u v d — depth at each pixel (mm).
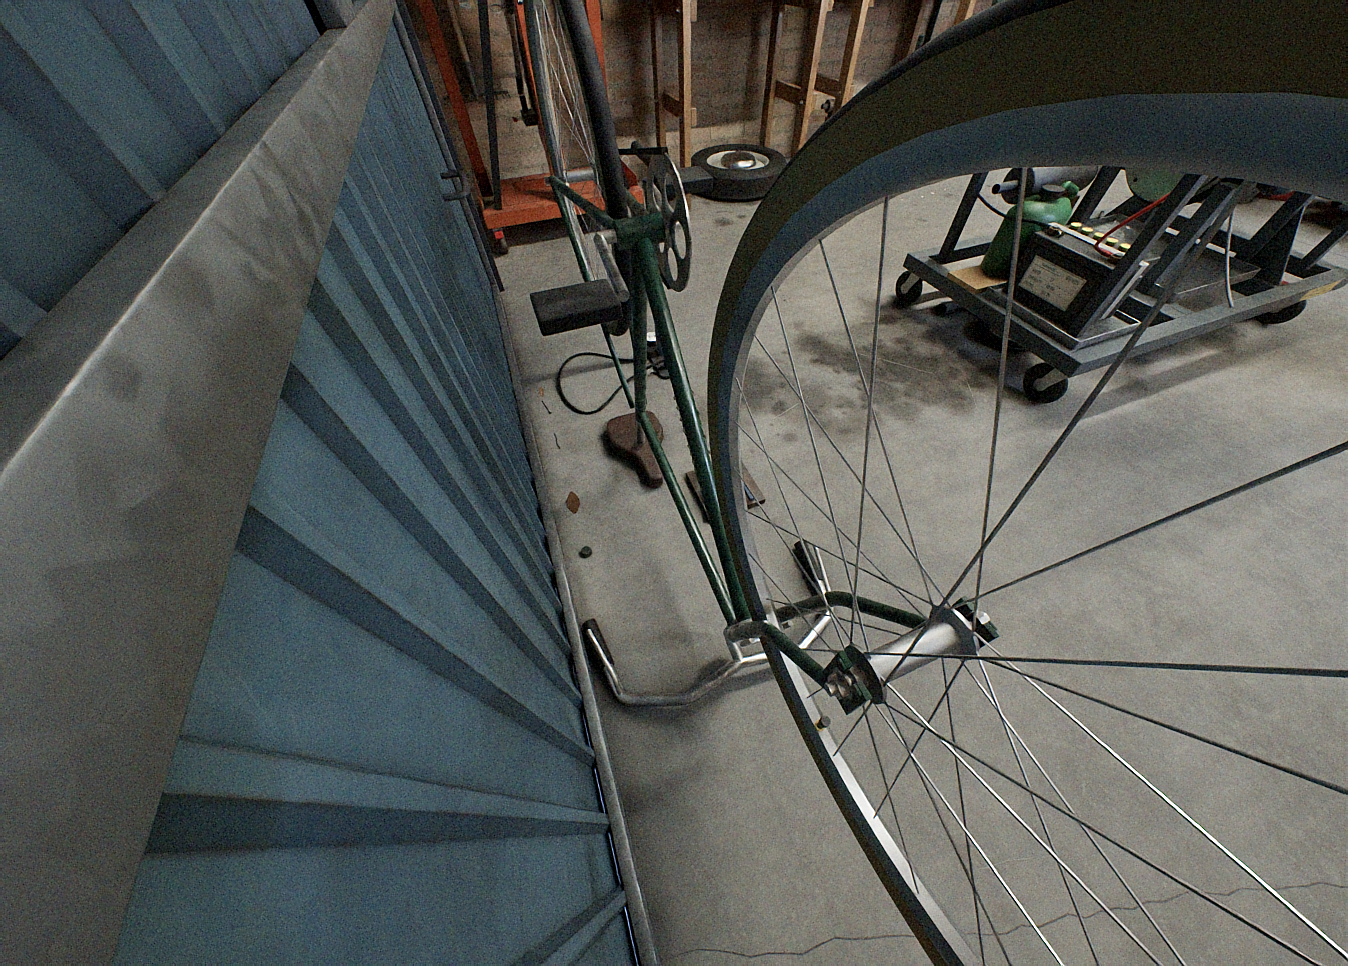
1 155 128
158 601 100
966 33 151
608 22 2127
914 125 178
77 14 171
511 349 1496
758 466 1230
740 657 849
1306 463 123
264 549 175
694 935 657
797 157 248
